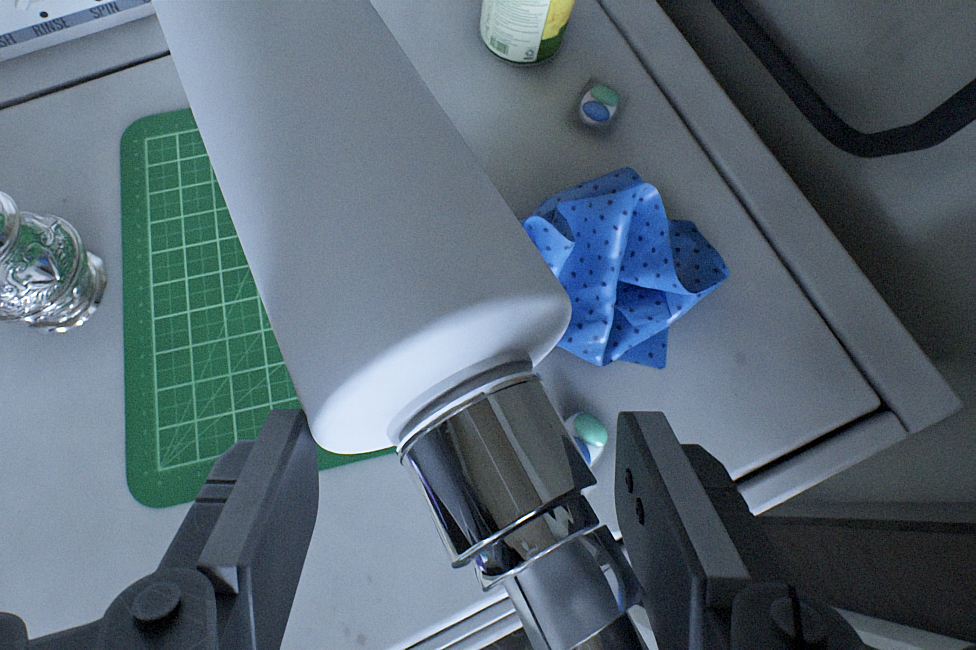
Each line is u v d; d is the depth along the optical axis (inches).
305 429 4.40
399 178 4.55
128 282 19.37
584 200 17.86
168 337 18.62
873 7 18.92
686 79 22.57
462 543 3.86
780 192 20.59
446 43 23.34
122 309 19.09
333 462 17.09
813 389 17.85
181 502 16.70
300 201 4.62
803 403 17.69
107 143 21.64
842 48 20.39
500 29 21.66
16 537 16.48
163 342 18.56
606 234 17.13
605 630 3.61
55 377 18.24
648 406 17.70
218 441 17.35
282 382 18.02
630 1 24.18
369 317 4.05
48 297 16.86
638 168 20.99
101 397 17.98
